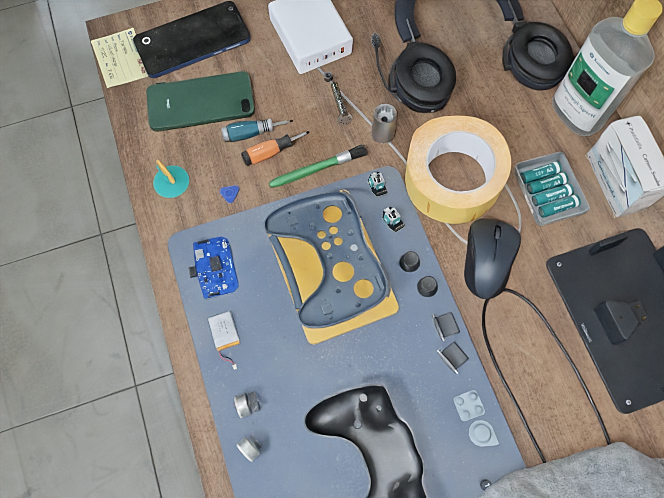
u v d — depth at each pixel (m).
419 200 0.717
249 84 0.799
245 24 0.844
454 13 0.848
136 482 1.338
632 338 0.683
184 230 0.734
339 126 0.786
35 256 1.523
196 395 0.669
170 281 0.714
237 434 0.651
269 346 0.684
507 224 0.716
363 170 0.764
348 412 0.652
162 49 0.818
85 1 1.801
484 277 0.679
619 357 0.675
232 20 0.834
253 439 0.636
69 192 1.584
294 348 0.683
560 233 0.733
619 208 0.725
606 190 0.742
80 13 1.786
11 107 1.676
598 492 0.602
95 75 1.710
